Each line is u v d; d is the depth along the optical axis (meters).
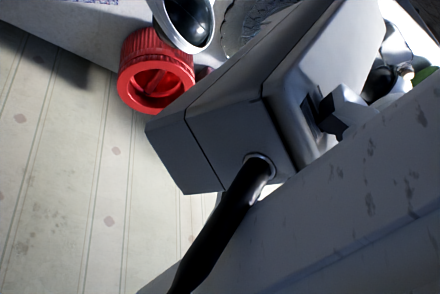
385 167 0.091
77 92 0.552
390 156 0.092
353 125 0.126
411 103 0.096
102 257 0.446
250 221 0.130
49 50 0.559
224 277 0.124
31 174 0.442
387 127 0.098
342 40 0.196
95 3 0.502
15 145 0.448
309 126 0.145
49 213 0.432
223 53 0.590
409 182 0.082
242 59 0.202
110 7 0.509
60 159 0.477
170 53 0.506
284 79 0.136
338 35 0.193
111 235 0.468
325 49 0.174
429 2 1.502
